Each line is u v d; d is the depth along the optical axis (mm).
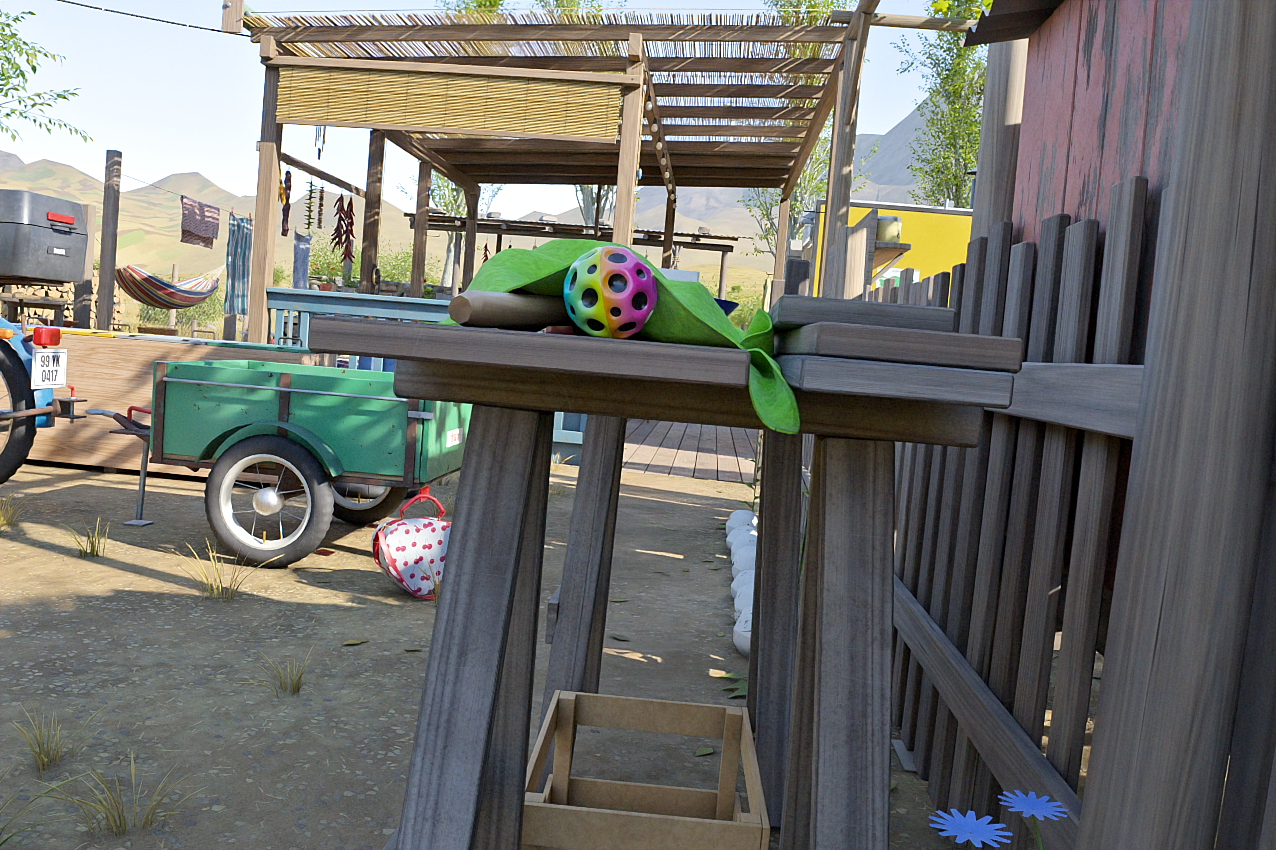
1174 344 671
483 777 805
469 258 11079
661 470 6163
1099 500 1047
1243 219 644
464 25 5863
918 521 1926
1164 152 1020
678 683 2234
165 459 3034
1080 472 1185
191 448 3025
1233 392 650
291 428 2890
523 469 842
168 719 1779
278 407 2996
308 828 1440
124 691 1889
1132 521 699
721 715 1535
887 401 826
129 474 4367
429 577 2798
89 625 2259
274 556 2914
